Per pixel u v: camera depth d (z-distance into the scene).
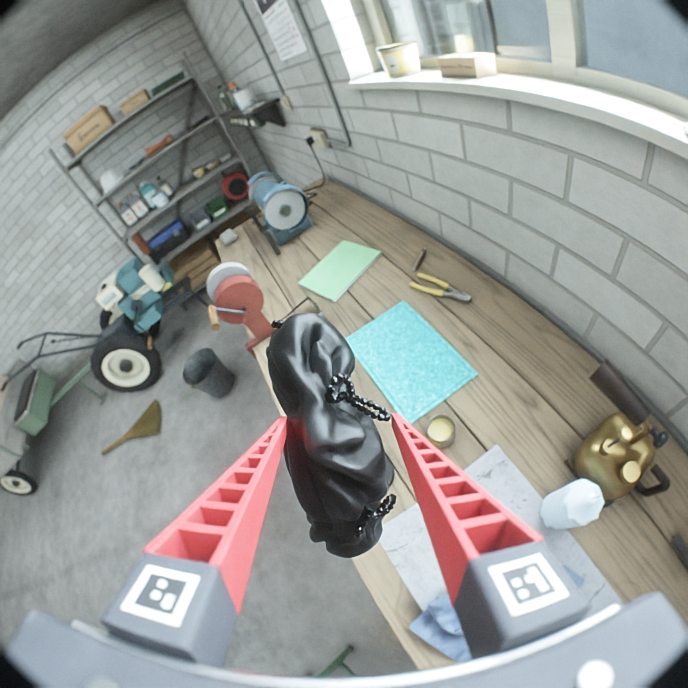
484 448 0.529
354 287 0.894
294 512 1.383
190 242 2.413
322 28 0.619
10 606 1.187
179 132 1.937
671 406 0.370
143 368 2.223
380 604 0.411
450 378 0.629
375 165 0.972
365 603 1.025
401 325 0.754
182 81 1.558
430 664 0.314
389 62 0.550
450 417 0.541
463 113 0.496
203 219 2.627
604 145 0.288
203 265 2.636
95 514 1.695
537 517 0.413
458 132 0.547
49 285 2.219
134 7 1.115
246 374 2.034
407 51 0.516
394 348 0.721
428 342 0.700
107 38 1.235
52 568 1.448
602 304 0.464
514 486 0.461
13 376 1.594
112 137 1.821
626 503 0.353
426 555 0.443
